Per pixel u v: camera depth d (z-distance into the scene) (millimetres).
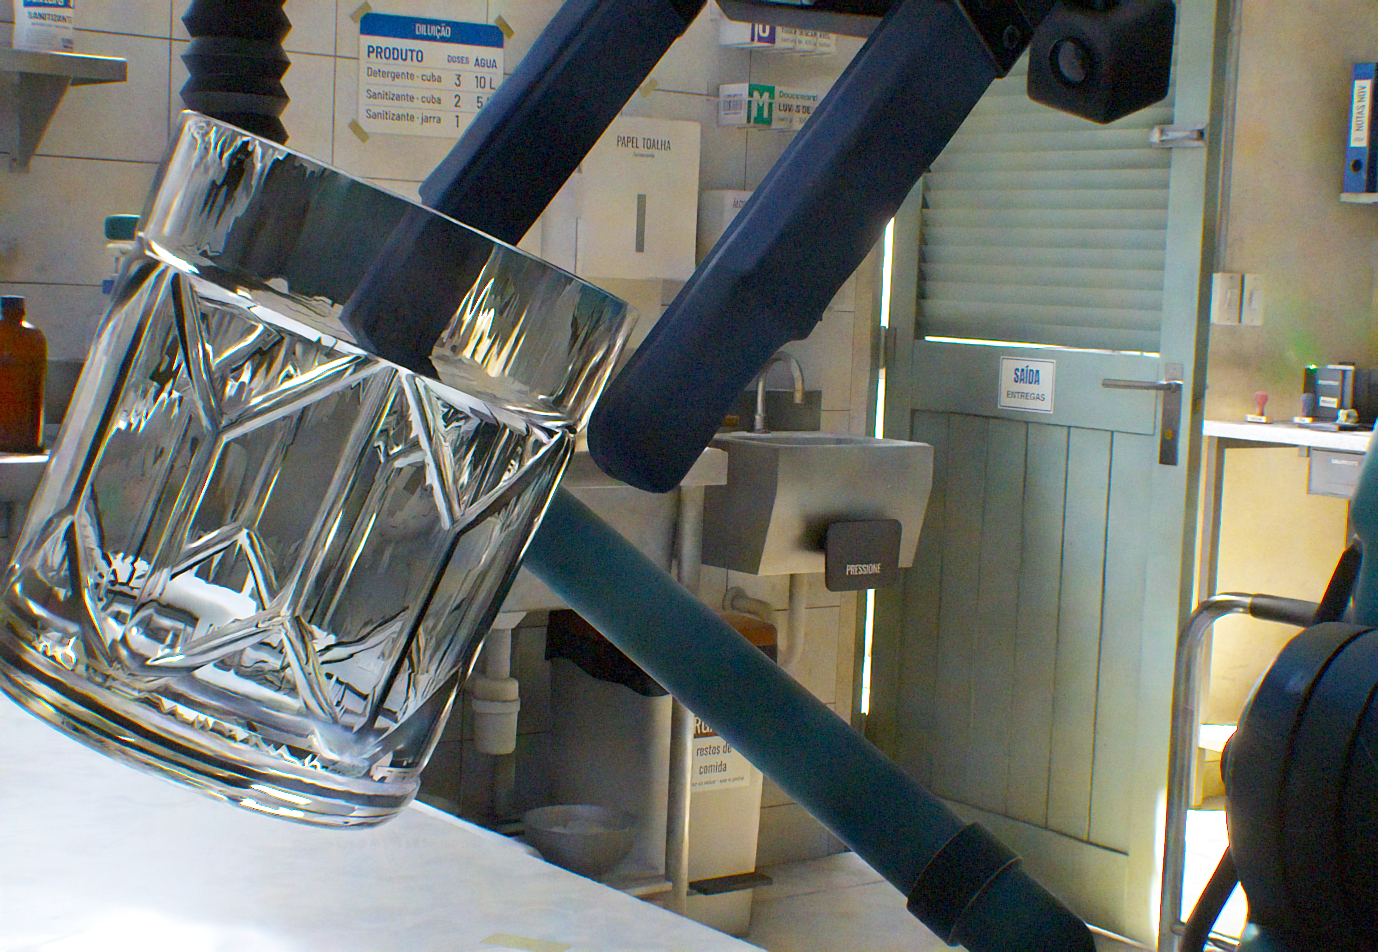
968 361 4571
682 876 3819
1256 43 5396
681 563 3774
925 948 4174
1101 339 4301
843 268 397
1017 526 4478
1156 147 4156
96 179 3712
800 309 392
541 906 1133
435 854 1224
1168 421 4142
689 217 4278
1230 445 5343
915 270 4694
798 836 4762
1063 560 4378
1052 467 4397
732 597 4580
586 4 463
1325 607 567
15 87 3613
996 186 4528
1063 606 4380
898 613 4756
